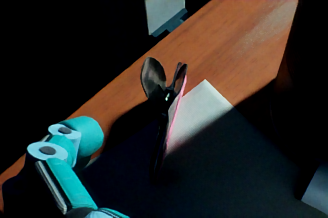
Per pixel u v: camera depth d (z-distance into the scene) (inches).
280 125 14.26
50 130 7.09
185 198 13.88
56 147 6.59
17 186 6.95
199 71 15.87
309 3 10.19
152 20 17.75
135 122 15.08
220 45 16.33
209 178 14.14
